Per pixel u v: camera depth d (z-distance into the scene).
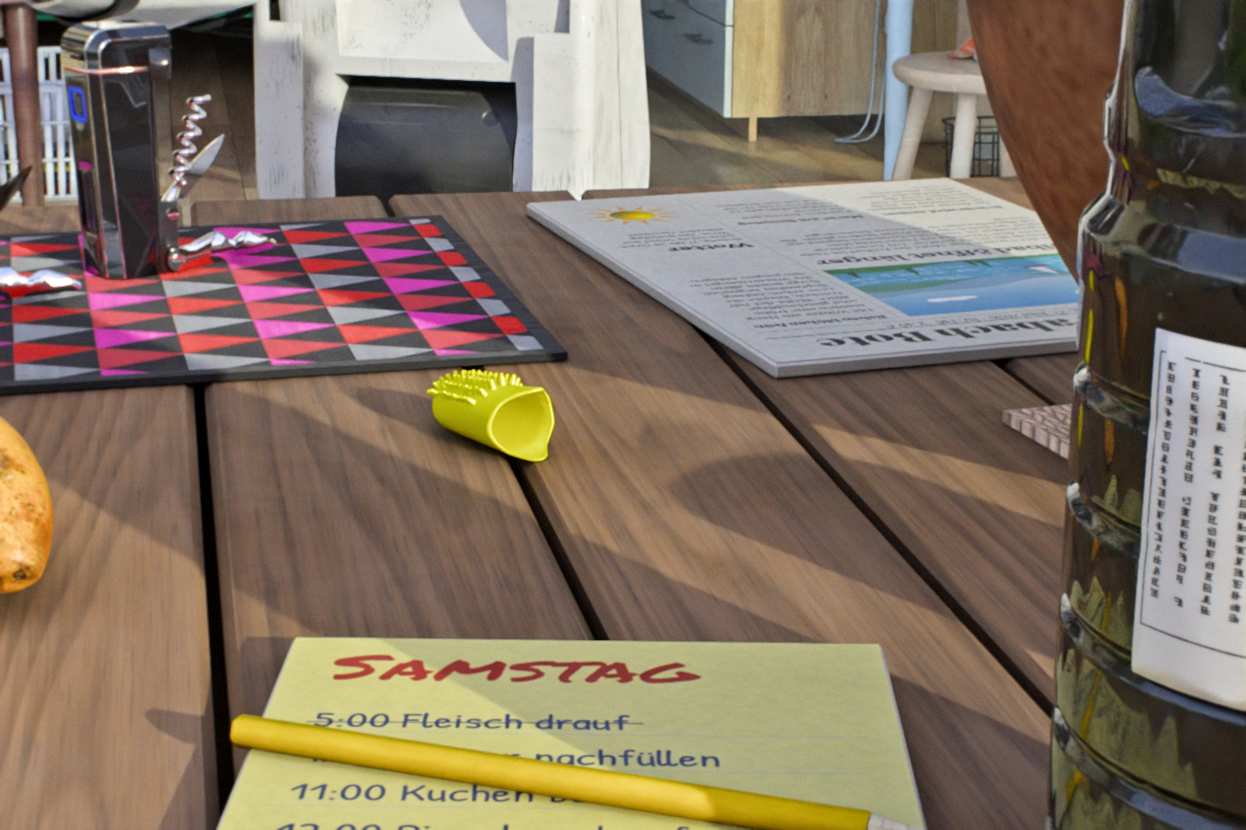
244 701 0.556
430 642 0.571
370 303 0.932
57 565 0.646
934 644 0.594
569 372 0.846
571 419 0.788
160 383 0.823
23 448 0.619
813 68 5.705
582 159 1.369
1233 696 0.363
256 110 1.417
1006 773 0.520
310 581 0.635
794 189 1.160
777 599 0.625
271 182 1.422
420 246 1.036
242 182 5.148
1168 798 0.378
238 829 0.473
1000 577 0.642
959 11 5.776
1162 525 0.366
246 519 0.685
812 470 0.735
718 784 0.495
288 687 0.544
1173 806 0.378
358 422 0.783
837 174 5.299
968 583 0.638
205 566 0.785
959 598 0.633
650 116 6.088
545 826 0.475
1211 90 0.354
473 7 1.399
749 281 0.963
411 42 1.403
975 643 0.595
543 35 1.356
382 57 1.399
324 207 1.139
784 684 0.547
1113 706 0.383
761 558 0.656
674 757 0.508
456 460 0.742
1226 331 0.350
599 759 0.507
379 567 0.646
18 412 0.791
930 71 3.714
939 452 0.755
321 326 0.895
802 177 5.255
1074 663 0.396
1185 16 0.357
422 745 0.498
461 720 0.526
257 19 1.402
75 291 0.948
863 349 0.857
